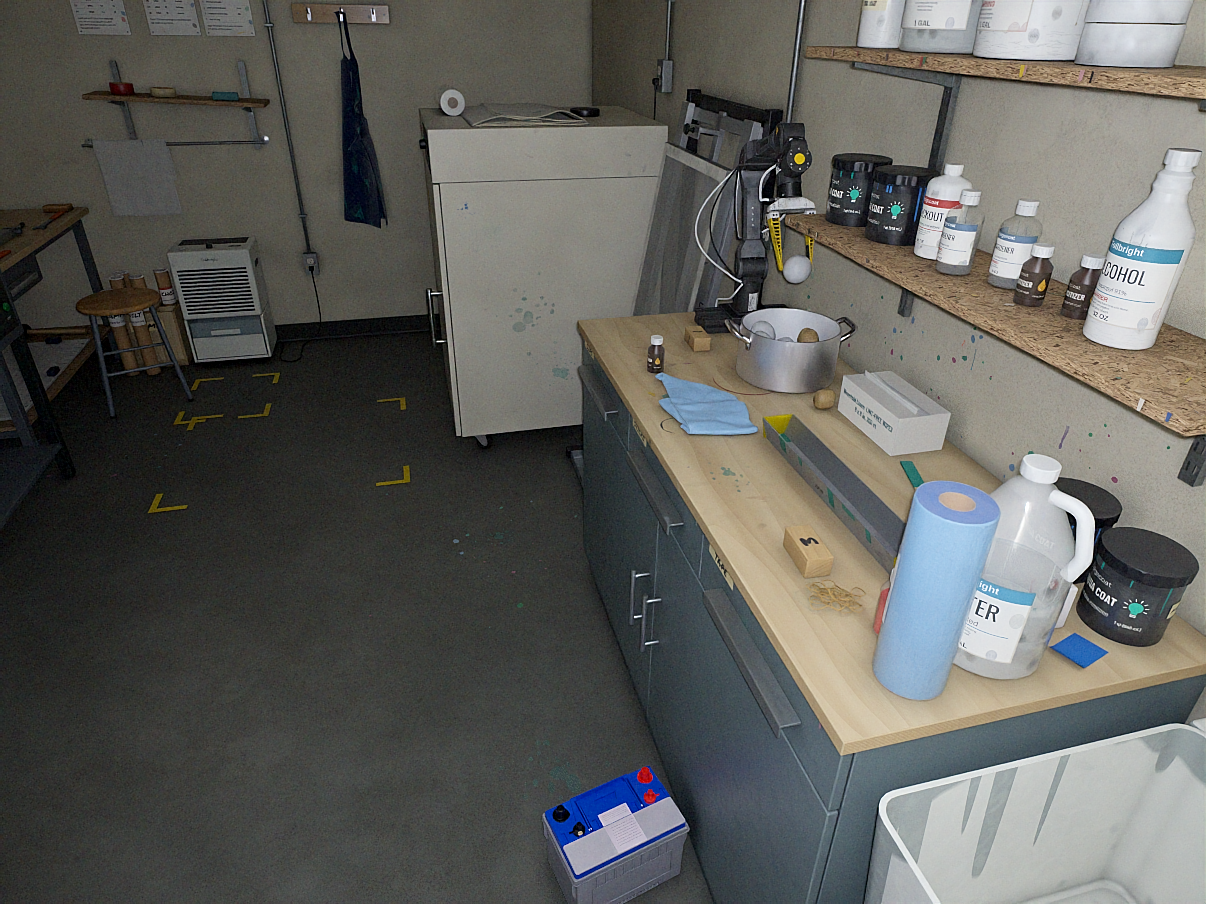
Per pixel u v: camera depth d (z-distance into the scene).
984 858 1.037
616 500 2.052
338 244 4.241
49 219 3.550
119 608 2.439
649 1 3.134
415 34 3.855
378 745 1.999
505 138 2.724
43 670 2.207
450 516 2.911
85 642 2.306
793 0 2.038
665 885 1.689
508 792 1.885
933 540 0.889
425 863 1.725
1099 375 0.943
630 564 1.977
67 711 2.080
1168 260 0.950
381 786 1.894
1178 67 0.977
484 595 2.520
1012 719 1.033
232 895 1.656
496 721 2.073
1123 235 0.974
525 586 2.563
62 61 3.552
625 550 2.014
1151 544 1.093
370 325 4.497
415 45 3.878
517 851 1.753
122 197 3.793
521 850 1.755
